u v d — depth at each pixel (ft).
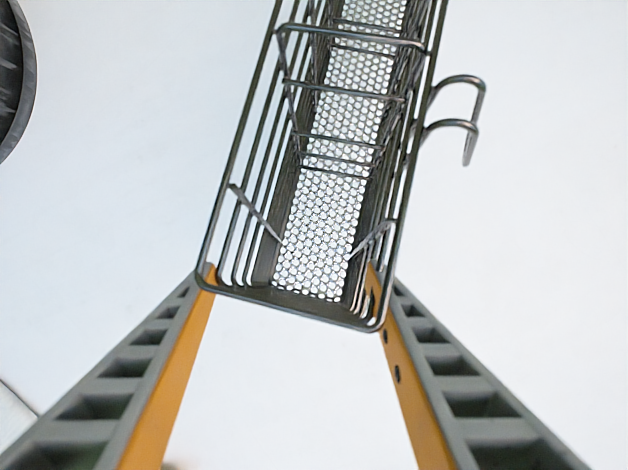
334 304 0.511
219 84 0.926
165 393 0.209
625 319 0.932
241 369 0.999
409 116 0.343
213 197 0.956
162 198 0.963
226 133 0.937
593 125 0.889
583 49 0.873
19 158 0.972
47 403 1.040
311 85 0.374
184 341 0.245
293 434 1.010
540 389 0.961
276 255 0.641
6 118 0.893
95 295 1.000
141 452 0.177
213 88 0.928
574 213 0.912
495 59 0.886
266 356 0.992
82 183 0.970
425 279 0.948
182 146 0.947
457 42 0.886
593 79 0.879
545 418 0.969
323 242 0.647
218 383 1.007
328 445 1.008
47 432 0.172
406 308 0.273
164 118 0.942
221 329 0.991
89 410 0.203
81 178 0.969
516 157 0.906
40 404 1.041
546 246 0.924
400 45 0.292
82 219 0.980
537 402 0.965
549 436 0.167
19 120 0.929
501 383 0.197
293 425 1.008
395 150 0.396
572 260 0.924
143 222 0.972
